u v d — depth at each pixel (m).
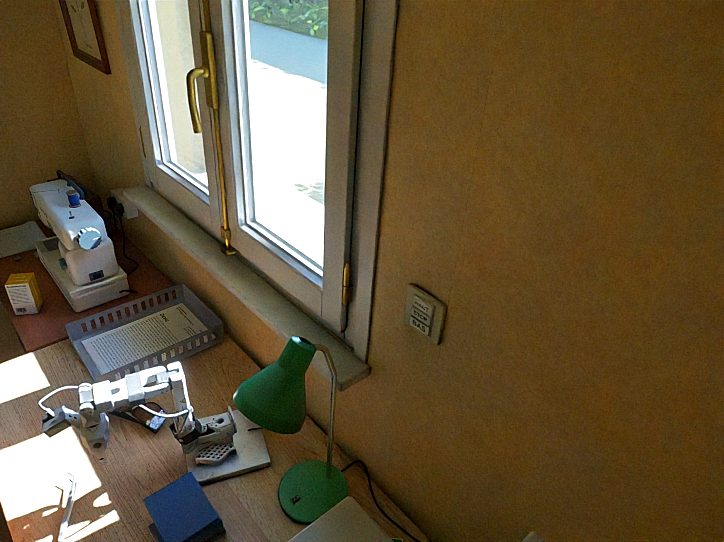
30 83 1.876
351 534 0.969
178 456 1.169
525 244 0.666
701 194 0.497
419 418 0.968
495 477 0.860
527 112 0.605
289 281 1.139
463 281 0.770
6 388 1.308
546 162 0.607
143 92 1.420
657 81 0.494
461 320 0.800
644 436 0.627
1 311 2.157
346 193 0.884
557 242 0.631
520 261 0.681
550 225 0.630
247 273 1.284
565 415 0.708
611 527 0.711
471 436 0.872
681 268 0.533
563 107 0.571
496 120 0.639
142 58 1.376
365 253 0.915
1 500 1.059
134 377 1.012
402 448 1.047
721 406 0.548
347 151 0.845
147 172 1.630
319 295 1.062
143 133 1.517
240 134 1.134
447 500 0.987
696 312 0.536
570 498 0.750
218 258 1.335
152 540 1.008
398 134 0.772
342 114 0.825
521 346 0.726
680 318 0.550
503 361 0.761
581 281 0.623
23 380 1.333
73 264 1.521
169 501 1.002
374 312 0.966
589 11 0.519
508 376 0.764
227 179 1.204
